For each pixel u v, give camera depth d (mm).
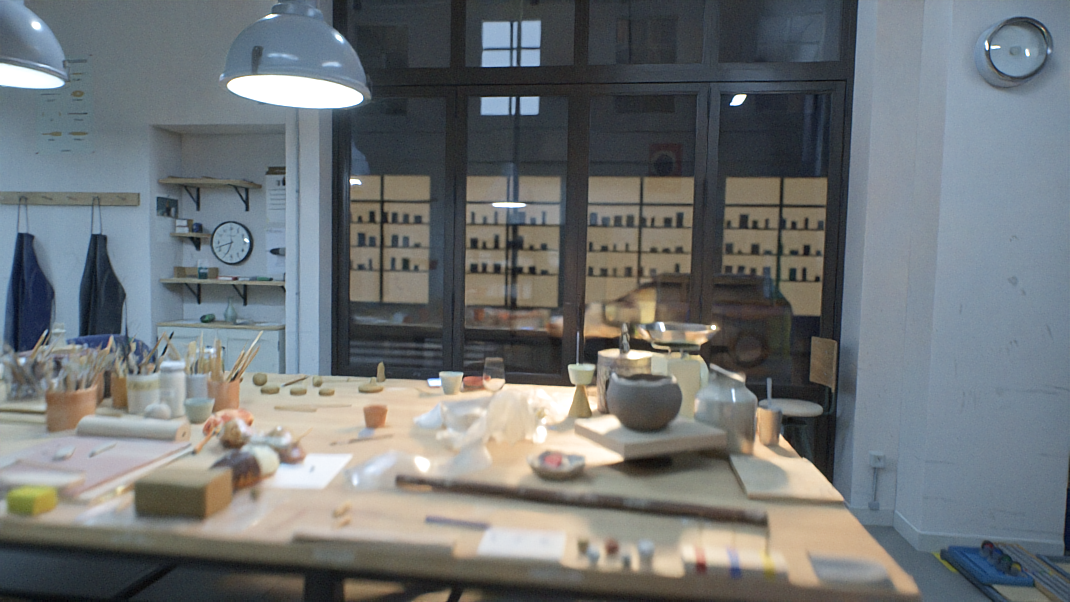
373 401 2480
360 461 1734
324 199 4082
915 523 3291
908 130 3424
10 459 1614
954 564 3033
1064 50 3029
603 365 2350
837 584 1113
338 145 4165
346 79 2062
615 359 2315
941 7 3189
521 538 1255
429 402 2486
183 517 1332
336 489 1517
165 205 4298
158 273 4262
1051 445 3135
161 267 4287
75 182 4218
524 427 1759
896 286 3476
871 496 3555
